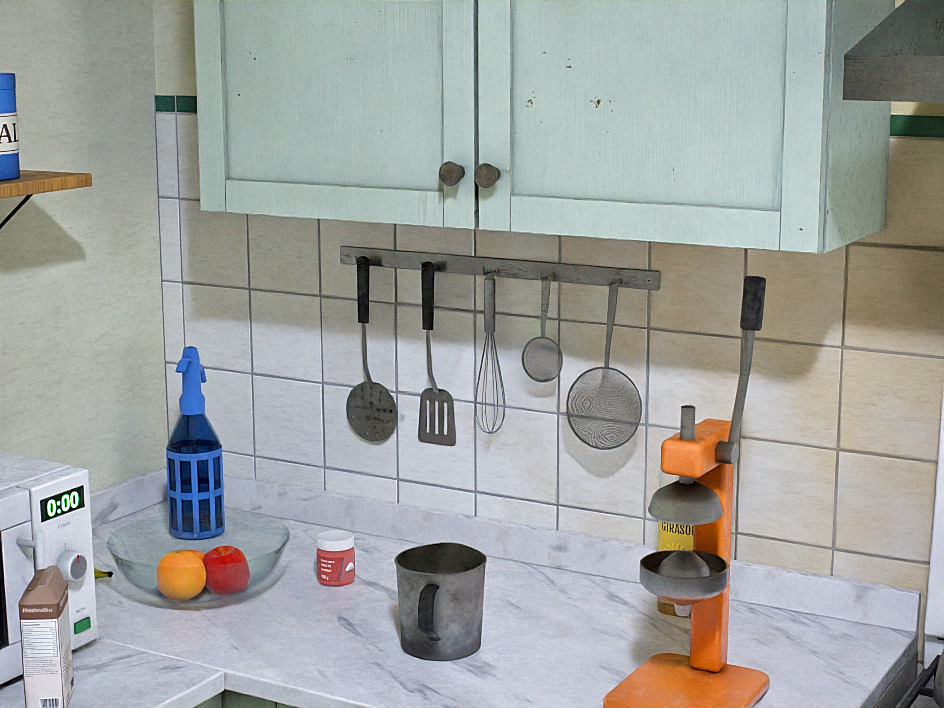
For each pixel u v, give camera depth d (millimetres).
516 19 2149
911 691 2095
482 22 2166
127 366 2866
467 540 2665
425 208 2263
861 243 2268
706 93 2035
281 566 2605
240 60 2387
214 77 2407
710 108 2036
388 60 2260
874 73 1755
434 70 2226
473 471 2660
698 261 2395
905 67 1738
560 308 2526
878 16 2117
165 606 2427
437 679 2156
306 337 2781
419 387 2683
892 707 2223
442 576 2183
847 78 1771
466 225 2235
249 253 2812
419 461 2709
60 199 2679
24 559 2119
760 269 2349
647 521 2515
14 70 2560
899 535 2315
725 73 2018
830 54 1961
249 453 2891
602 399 2517
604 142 2117
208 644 2279
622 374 2436
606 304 2484
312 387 2795
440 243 2613
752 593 2425
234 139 2418
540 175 2173
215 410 2913
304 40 2324
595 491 2552
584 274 2484
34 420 2676
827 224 2005
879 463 2311
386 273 2676
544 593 2479
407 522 2719
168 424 2977
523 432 2598
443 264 2608
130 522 2834
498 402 2612
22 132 2588
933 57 1721
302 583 2526
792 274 2326
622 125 2100
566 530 2591
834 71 1972
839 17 1970
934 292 2228
